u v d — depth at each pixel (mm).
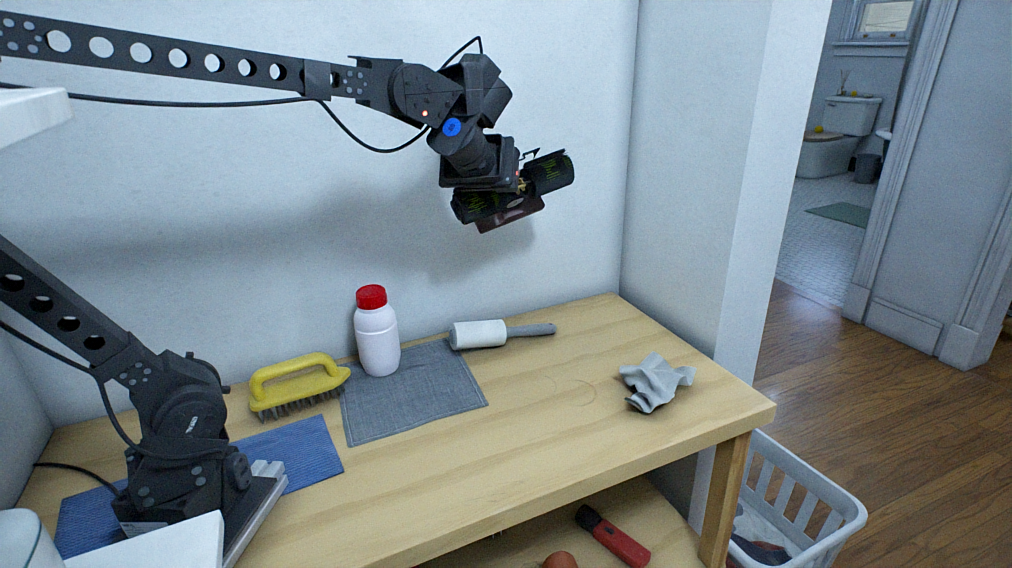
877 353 2561
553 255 1144
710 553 1041
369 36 837
